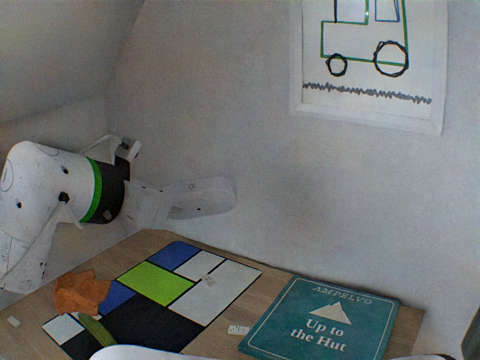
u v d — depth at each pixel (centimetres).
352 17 72.0
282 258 105.5
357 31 72.6
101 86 120.7
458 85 65.5
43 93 99.0
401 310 84.6
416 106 71.4
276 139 93.8
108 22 97.7
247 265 106.5
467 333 67.1
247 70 91.6
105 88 123.4
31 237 41.8
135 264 106.4
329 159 87.7
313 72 81.4
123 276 100.1
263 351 69.1
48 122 107.5
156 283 97.8
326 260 97.5
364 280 93.0
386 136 78.2
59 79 100.4
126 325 81.2
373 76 74.3
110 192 52.1
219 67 95.7
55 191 43.0
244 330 80.5
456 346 82.5
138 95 115.8
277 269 104.6
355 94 77.9
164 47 103.5
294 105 85.6
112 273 101.5
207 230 118.5
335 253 95.3
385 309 78.8
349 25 73.0
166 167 119.3
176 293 94.0
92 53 103.4
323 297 84.8
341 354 67.0
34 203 40.9
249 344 71.0
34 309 82.0
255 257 111.1
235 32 89.6
